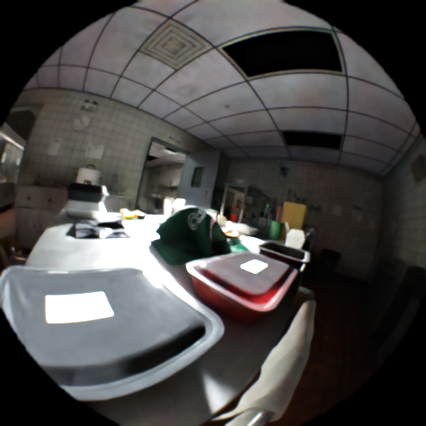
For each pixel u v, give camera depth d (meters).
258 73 0.957
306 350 0.098
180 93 1.556
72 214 0.389
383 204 1.463
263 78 1.010
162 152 4.760
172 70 1.053
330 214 2.460
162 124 2.442
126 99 1.597
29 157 0.665
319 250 2.571
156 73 1.082
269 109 1.575
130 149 2.136
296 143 2.274
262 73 0.939
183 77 1.198
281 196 3.280
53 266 0.127
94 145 1.612
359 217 1.951
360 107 0.596
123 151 2.049
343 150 1.670
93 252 0.240
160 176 7.174
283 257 0.327
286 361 0.098
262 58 0.709
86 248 0.241
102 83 1.001
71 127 1.163
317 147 2.055
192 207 0.527
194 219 0.527
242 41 0.534
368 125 0.736
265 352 0.104
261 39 0.447
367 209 1.804
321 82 0.675
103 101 1.397
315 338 0.745
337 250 2.274
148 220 0.748
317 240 2.629
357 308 0.990
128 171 2.228
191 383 0.060
